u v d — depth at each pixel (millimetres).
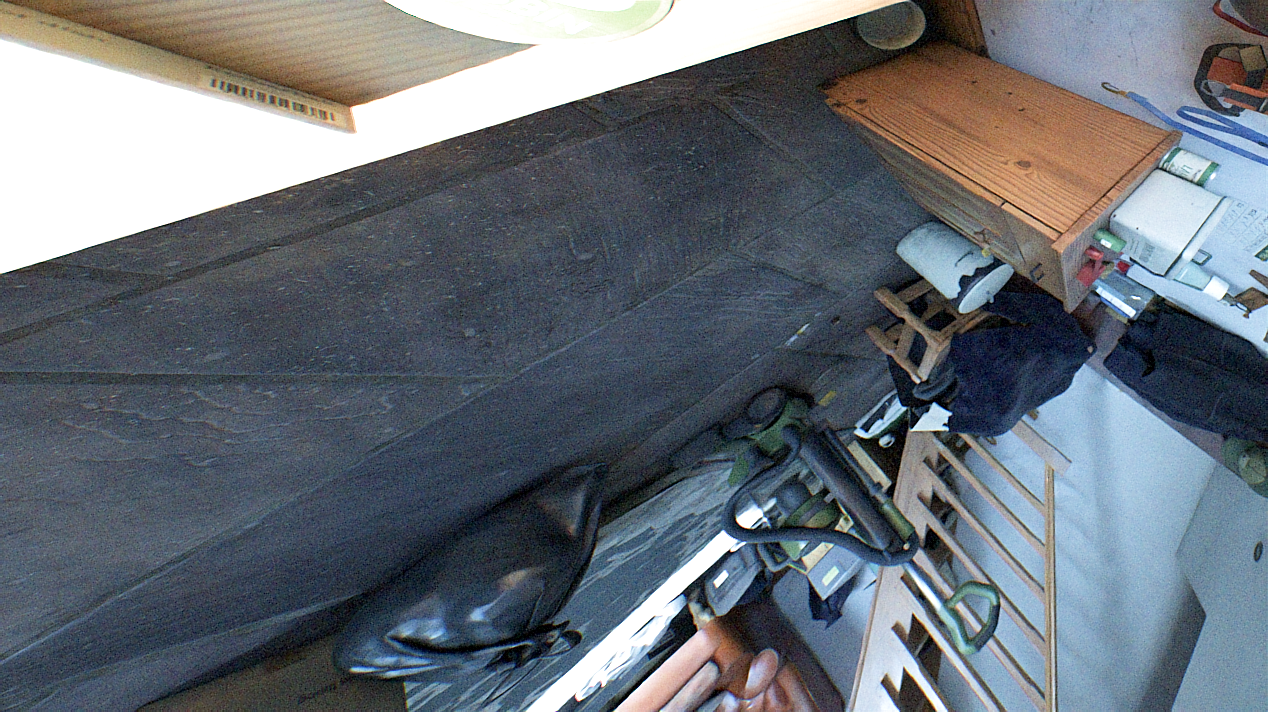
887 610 1991
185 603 644
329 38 161
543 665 1434
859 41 969
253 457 607
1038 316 1743
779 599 2471
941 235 1642
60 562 530
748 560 2069
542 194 687
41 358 443
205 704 705
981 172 752
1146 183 788
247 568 677
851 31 939
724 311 1141
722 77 793
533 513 924
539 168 665
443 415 767
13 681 557
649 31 234
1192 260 816
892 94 939
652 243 876
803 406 1578
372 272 590
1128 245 816
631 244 844
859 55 991
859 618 2424
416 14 157
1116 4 712
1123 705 2219
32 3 122
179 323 495
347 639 754
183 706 693
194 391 532
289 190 500
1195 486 2943
